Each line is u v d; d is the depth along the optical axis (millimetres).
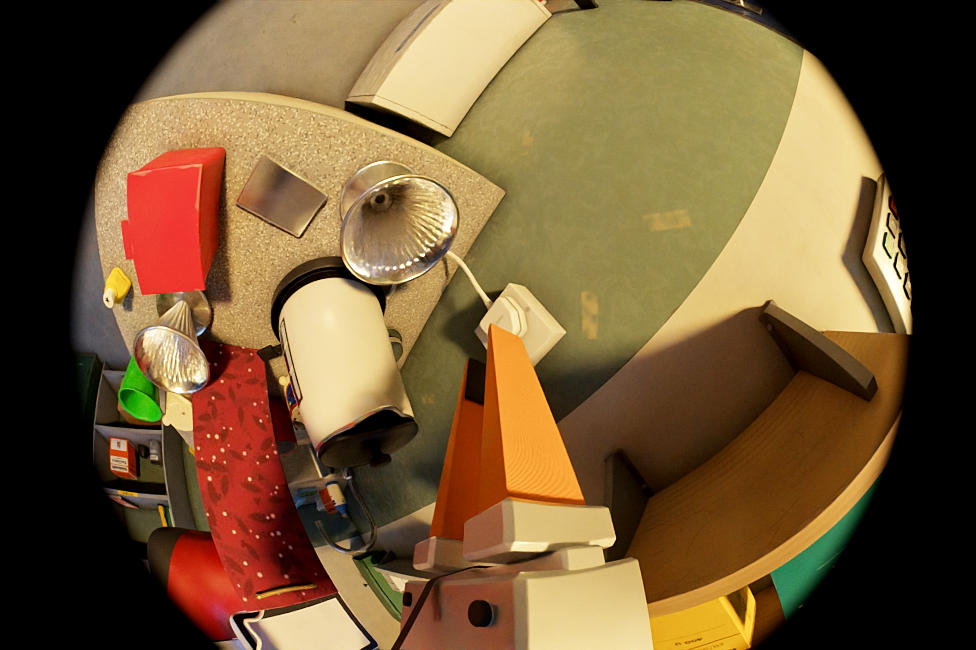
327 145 185
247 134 115
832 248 71
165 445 401
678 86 169
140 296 88
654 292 239
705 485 146
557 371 318
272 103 123
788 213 114
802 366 105
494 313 305
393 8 368
